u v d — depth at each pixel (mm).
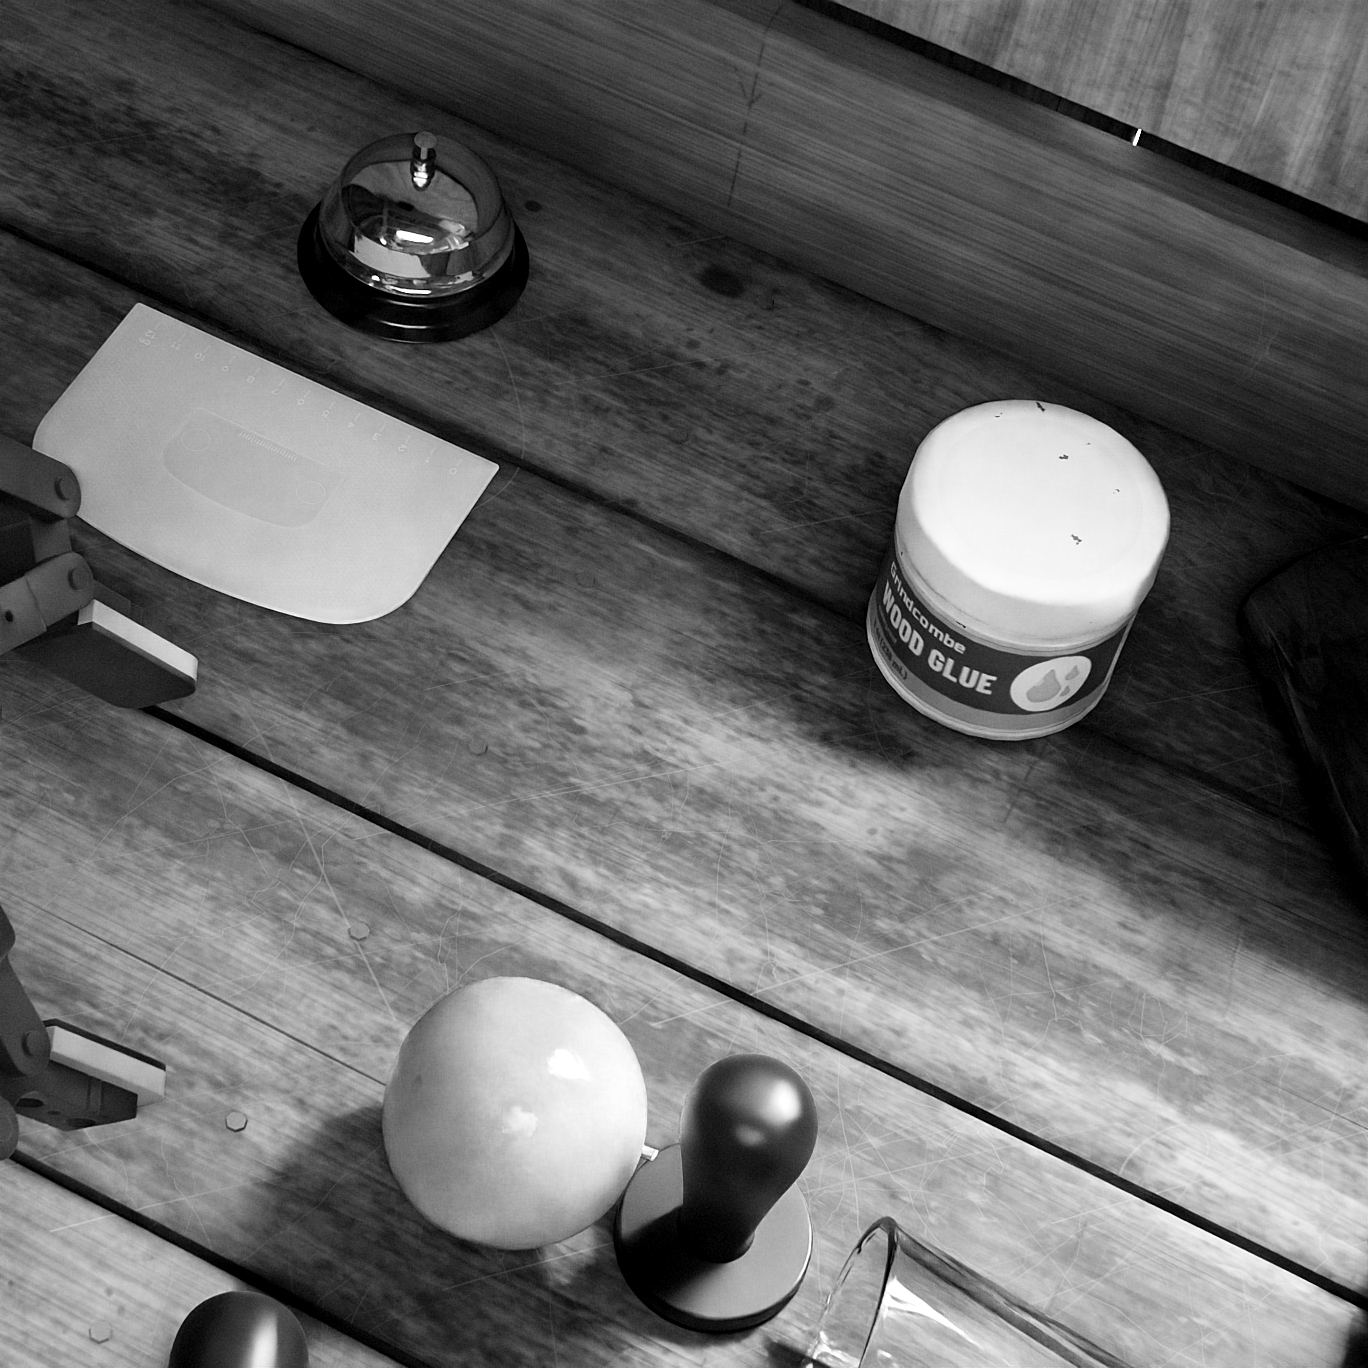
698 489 1101
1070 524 1011
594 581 1070
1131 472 1026
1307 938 1016
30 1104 622
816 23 1097
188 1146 927
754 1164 852
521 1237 881
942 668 1031
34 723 1011
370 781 1012
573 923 989
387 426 1099
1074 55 1050
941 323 1156
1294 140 1034
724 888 1002
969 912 1008
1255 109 1032
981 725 1045
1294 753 1061
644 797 1020
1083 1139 963
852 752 1040
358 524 1072
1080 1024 987
